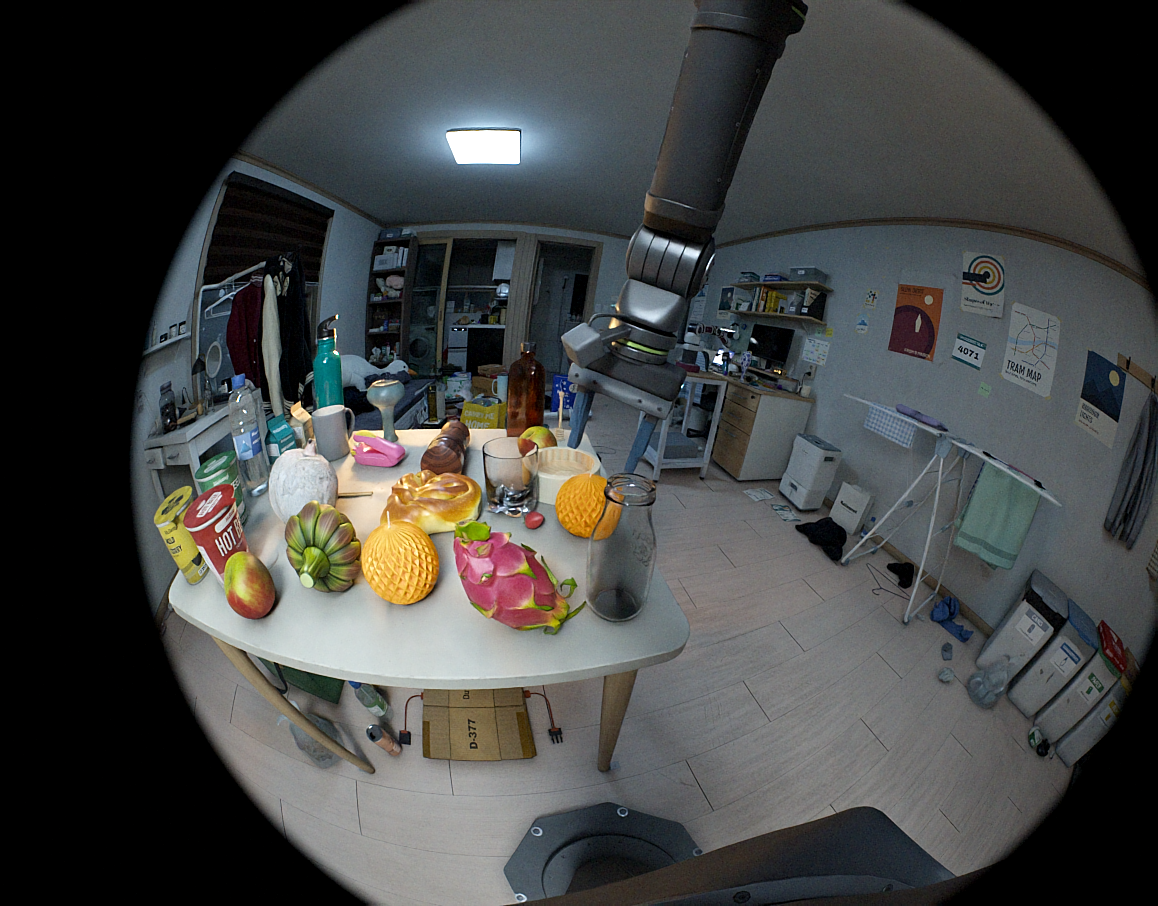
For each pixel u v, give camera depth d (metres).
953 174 0.624
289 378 0.749
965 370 1.241
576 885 0.118
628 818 0.436
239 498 0.181
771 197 1.827
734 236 2.990
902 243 1.433
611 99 0.890
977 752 0.416
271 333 0.585
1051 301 0.584
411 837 0.203
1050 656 0.435
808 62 0.400
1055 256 0.434
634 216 2.851
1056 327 0.604
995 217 0.678
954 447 1.359
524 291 3.540
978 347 1.131
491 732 0.586
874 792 0.457
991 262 0.882
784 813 0.463
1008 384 0.986
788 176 1.438
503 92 0.703
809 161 1.178
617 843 0.329
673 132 0.143
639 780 0.570
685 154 0.155
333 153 0.539
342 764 0.274
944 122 0.339
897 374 1.701
